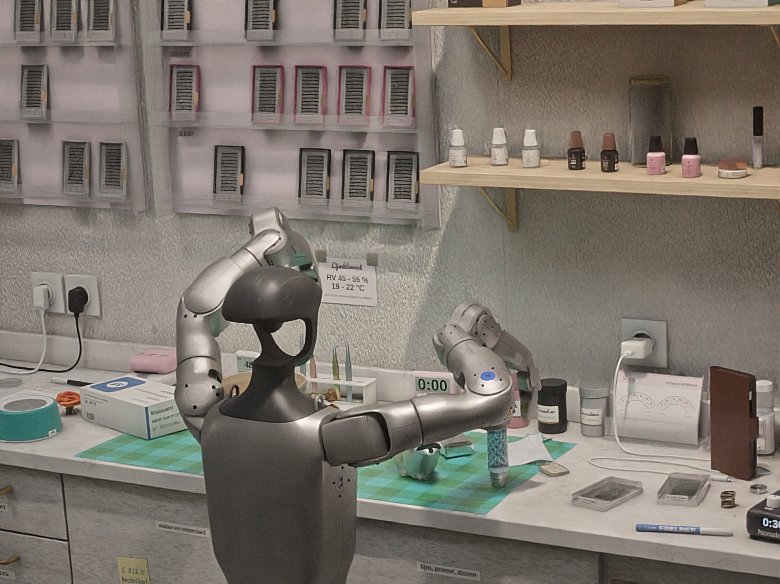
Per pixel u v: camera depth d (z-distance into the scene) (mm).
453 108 3203
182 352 2708
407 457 2921
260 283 2510
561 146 3117
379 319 3374
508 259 3214
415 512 2820
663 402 3064
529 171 2994
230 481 2576
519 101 3137
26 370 3743
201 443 2606
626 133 3052
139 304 3647
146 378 3518
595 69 3055
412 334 3346
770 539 2608
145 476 3075
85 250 3685
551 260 3173
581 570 2710
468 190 3224
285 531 2548
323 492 2527
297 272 2558
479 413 2532
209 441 2586
